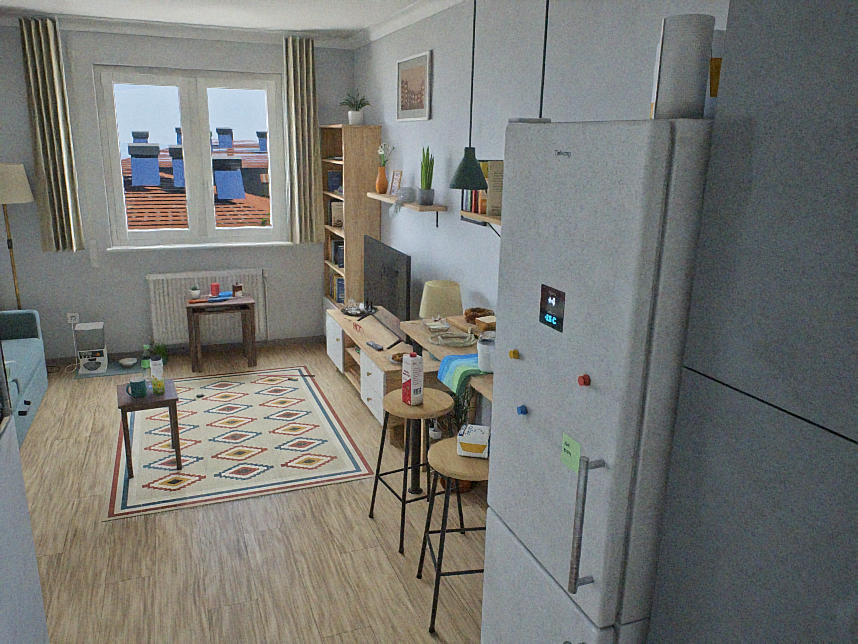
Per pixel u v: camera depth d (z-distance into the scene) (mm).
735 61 1196
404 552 3025
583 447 1557
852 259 1021
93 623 2548
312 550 3026
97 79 5049
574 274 1536
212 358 5610
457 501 3141
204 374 5229
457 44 3685
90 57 4929
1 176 4602
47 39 4723
